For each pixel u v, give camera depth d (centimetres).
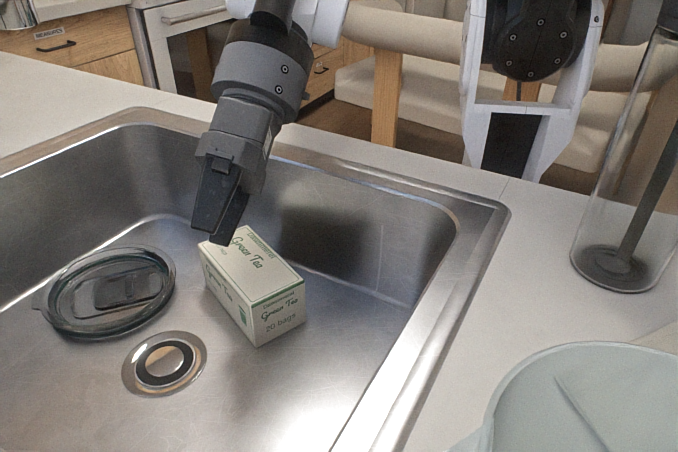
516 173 78.7
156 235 70.9
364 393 31.7
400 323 57.0
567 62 66.2
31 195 58.5
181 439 44.7
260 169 43.5
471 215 49.0
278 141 63.4
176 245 68.9
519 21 60.4
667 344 34.7
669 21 30.1
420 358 33.9
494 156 76.8
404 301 59.2
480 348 35.0
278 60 43.4
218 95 46.8
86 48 150.8
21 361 51.9
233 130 41.7
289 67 44.1
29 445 44.1
